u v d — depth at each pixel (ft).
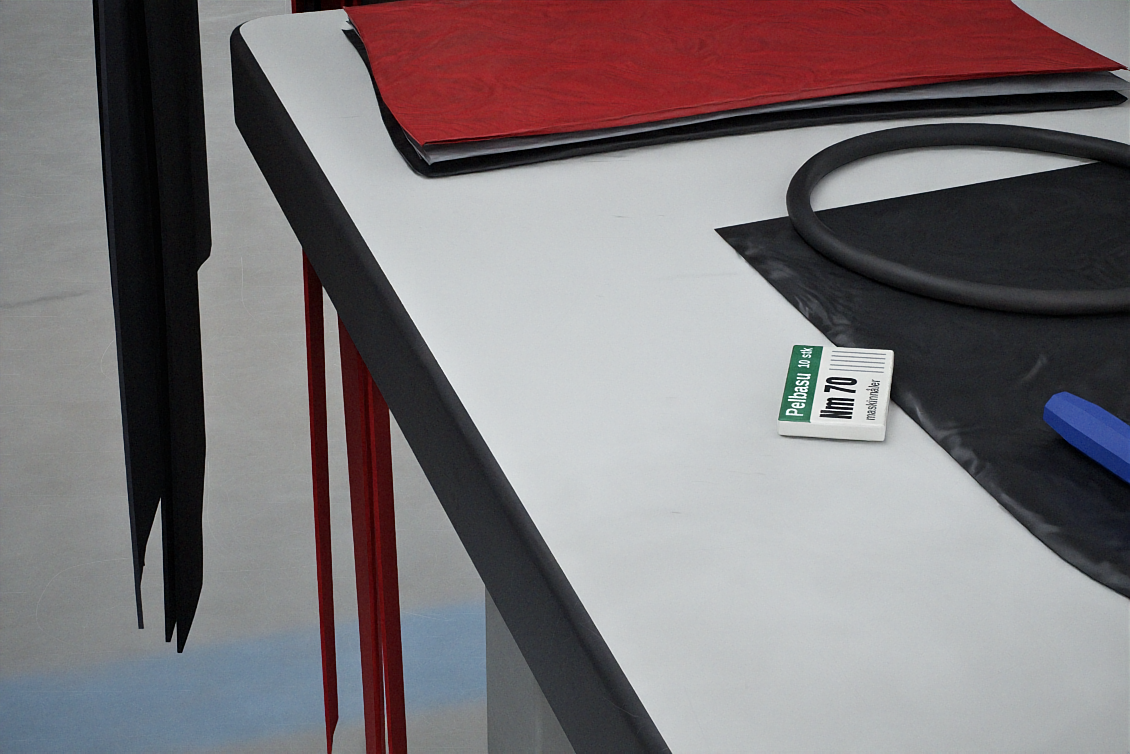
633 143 2.749
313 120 2.834
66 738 6.184
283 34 3.099
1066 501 2.049
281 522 7.136
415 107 2.759
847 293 2.411
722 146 2.764
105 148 3.393
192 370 3.891
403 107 2.760
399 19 3.017
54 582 6.842
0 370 7.997
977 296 2.366
